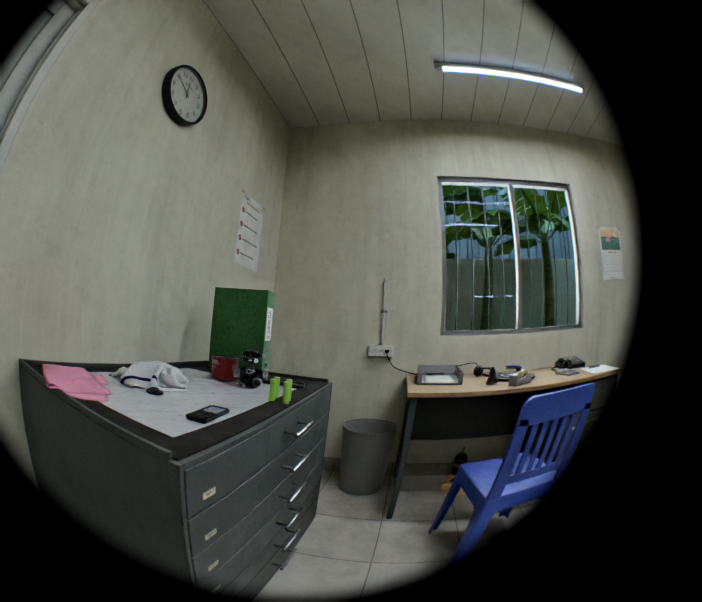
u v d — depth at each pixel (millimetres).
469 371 1749
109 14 755
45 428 484
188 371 1155
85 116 799
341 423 1938
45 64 581
